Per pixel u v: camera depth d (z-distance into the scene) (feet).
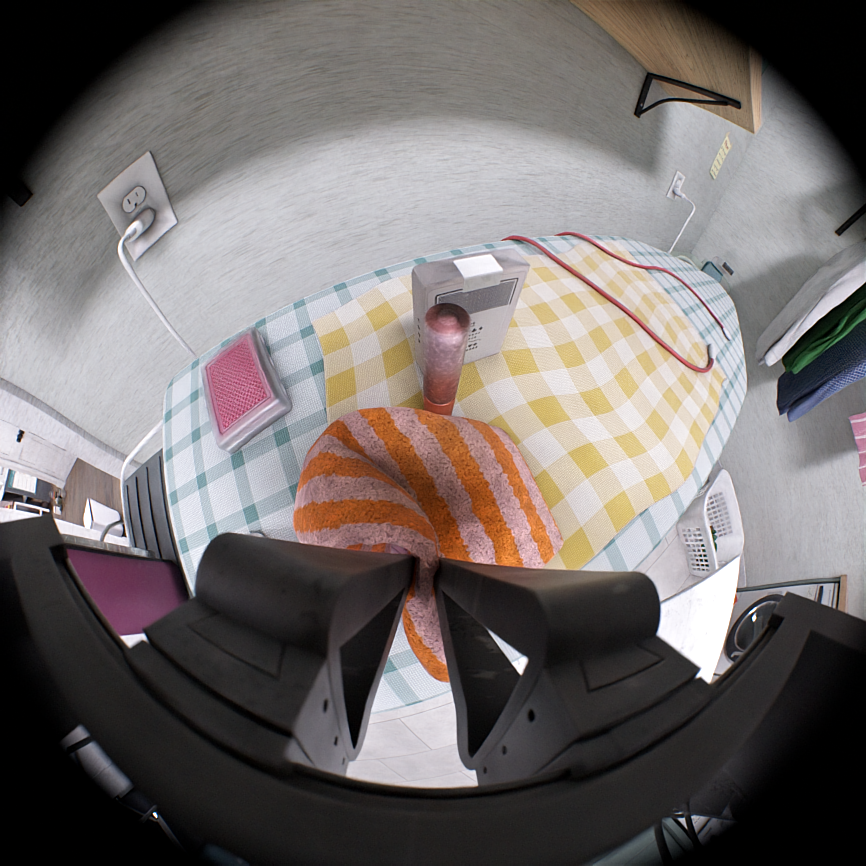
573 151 0.837
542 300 0.841
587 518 0.595
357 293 0.824
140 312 0.588
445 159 0.812
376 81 0.309
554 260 0.935
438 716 2.308
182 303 0.758
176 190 0.299
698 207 1.313
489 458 0.541
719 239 1.628
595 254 1.017
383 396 0.687
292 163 0.556
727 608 0.555
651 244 1.947
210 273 0.756
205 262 0.694
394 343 0.748
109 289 0.333
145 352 0.758
